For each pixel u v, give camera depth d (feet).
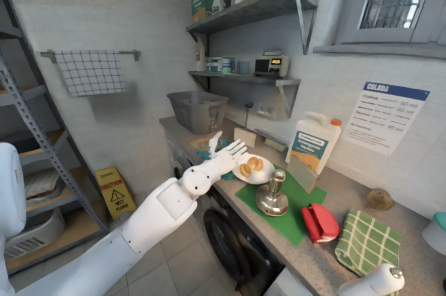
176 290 3.071
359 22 2.047
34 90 2.409
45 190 2.754
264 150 3.114
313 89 2.515
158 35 3.785
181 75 4.632
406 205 1.795
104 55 2.759
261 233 1.569
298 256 1.345
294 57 2.621
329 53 2.155
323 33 2.134
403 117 1.661
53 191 2.860
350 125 2.190
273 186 1.633
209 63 3.866
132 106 4.161
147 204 0.930
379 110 1.849
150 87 4.237
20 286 2.793
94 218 3.541
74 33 2.825
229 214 2.169
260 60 2.647
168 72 4.357
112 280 0.712
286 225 1.622
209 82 5.251
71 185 2.931
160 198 0.994
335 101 2.285
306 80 2.569
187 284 3.177
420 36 1.562
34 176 3.026
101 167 4.325
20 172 0.454
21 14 2.235
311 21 2.140
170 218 0.931
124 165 4.742
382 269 0.790
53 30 2.609
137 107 4.255
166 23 3.768
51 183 2.877
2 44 2.243
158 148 5.243
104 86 2.984
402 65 1.545
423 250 1.299
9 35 2.240
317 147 2.172
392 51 1.538
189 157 3.169
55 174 3.126
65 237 3.521
